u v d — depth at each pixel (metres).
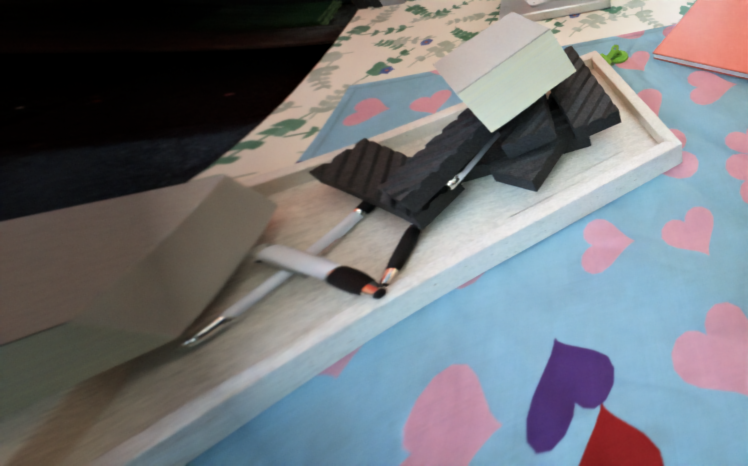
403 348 0.338
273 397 0.329
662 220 0.400
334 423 0.318
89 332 0.322
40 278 0.336
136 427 0.333
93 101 2.162
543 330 0.334
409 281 0.341
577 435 0.287
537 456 0.284
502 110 0.377
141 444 0.309
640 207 0.413
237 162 0.514
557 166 0.443
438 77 0.613
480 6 0.778
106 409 0.345
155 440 0.309
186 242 0.354
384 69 0.641
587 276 0.365
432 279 0.344
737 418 0.285
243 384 0.315
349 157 0.442
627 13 0.716
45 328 0.313
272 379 0.320
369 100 0.583
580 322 0.336
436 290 0.354
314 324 0.348
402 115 0.553
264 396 0.325
